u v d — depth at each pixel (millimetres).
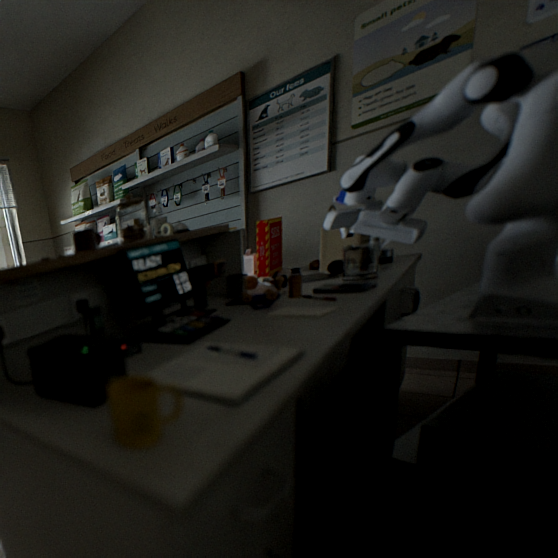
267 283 1569
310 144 2000
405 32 1615
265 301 1144
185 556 423
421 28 1576
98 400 665
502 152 1009
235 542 521
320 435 1429
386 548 994
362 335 1218
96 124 3126
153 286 1037
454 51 1526
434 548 965
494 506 945
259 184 2262
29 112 3747
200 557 450
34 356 756
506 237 893
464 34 1493
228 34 2151
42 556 792
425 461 1097
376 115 1768
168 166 2382
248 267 1968
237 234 1422
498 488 950
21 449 692
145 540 453
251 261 1944
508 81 802
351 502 1171
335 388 1334
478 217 874
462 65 1521
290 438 640
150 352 945
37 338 1029
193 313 1129
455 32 1509
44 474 642
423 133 1023
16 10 2285
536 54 782
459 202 1646
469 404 1179
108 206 2899
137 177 2697
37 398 788
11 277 817
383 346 1064
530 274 863
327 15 1795
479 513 1037
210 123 2369
